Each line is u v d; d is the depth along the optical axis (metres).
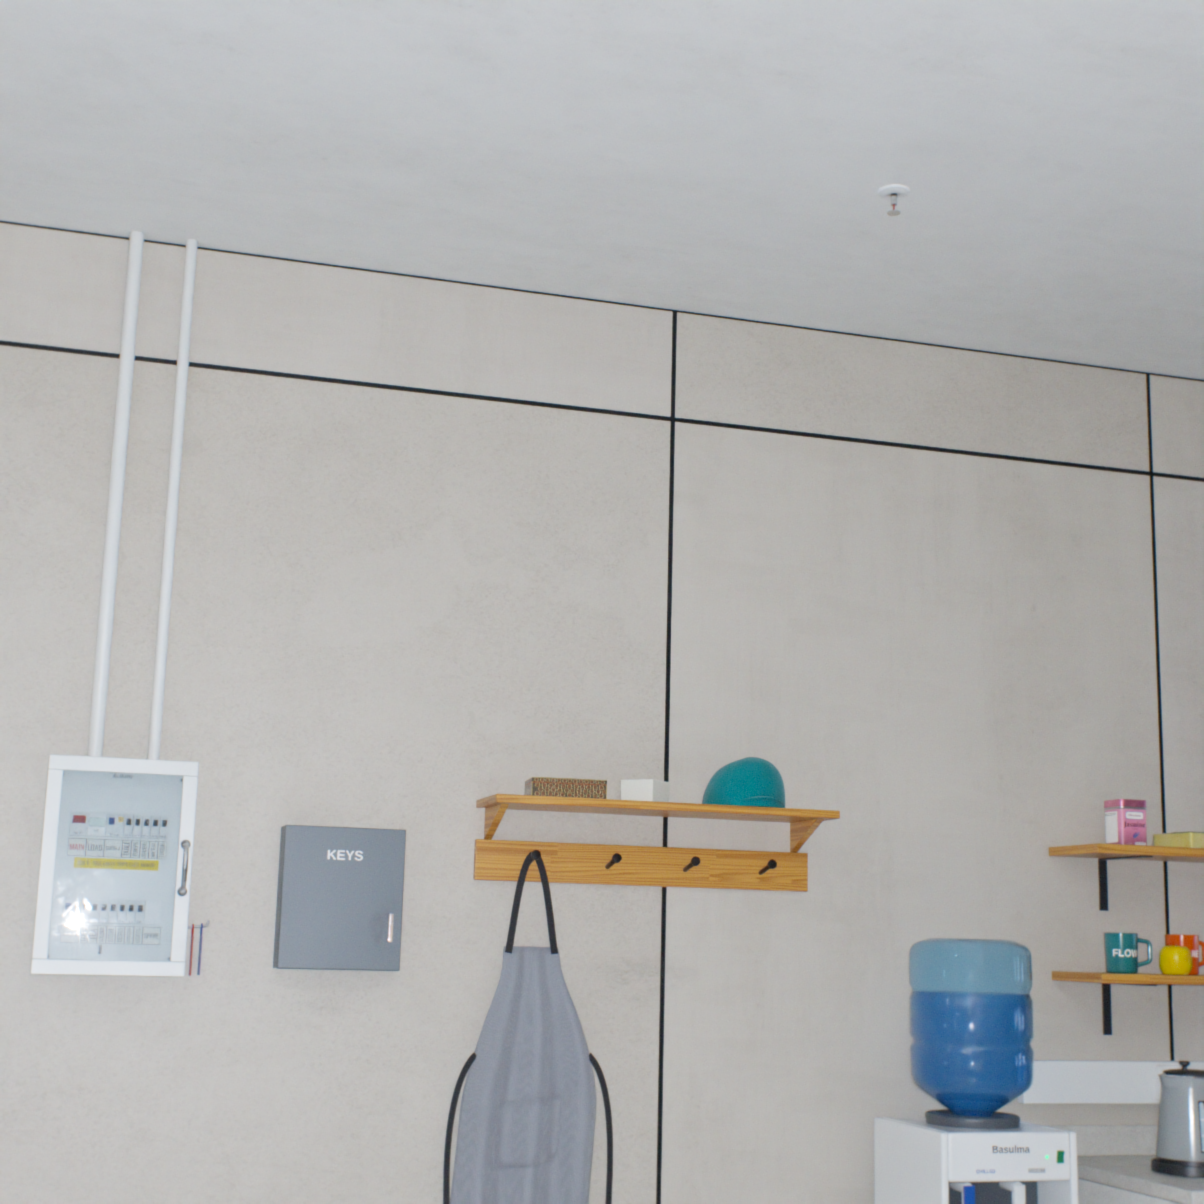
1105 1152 4.177
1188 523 4.597
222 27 2.999
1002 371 4.515
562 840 3.960
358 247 3.942
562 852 3.934
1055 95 3.161
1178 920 4.380
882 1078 4.080
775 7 2.889
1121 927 4.330
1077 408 4.561
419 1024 3.795
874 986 4.115
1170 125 3.264
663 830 4.035
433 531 4.000
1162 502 4.586
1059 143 3.348
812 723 4.187
